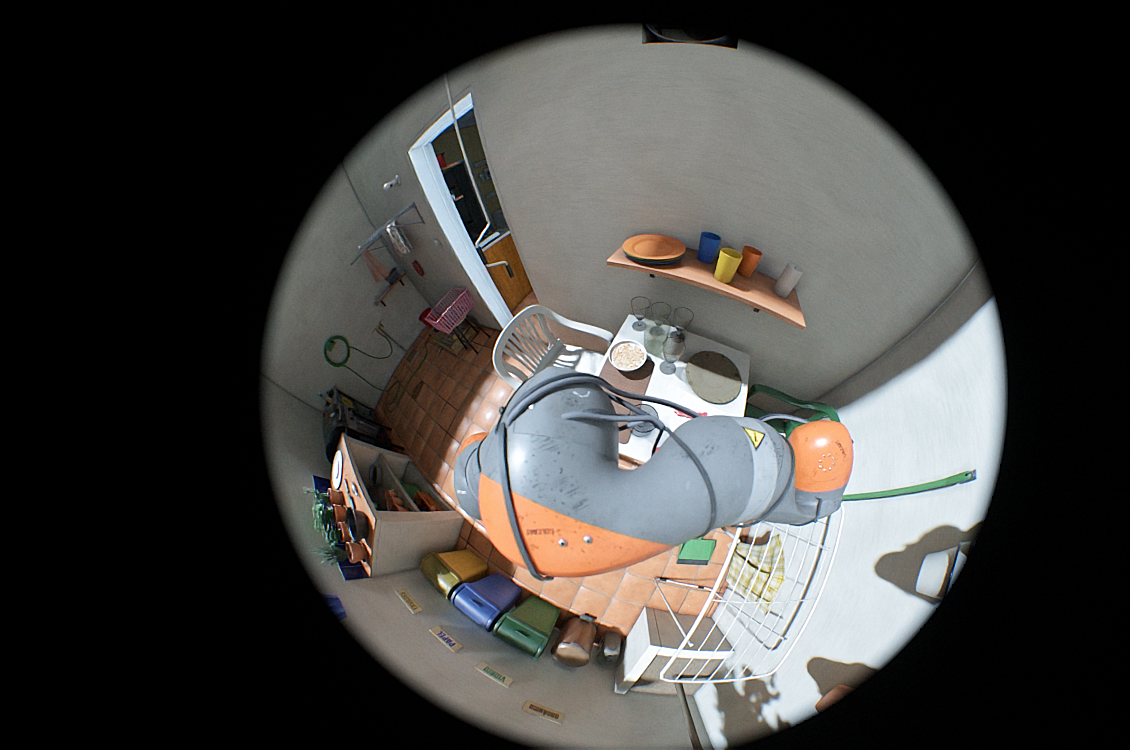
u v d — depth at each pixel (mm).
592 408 180
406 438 1396
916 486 196
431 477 1267
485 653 311
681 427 219
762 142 208
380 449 940
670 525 132
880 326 443
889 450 397
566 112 226
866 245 274
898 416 388
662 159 372
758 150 238
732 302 796
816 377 899
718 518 149
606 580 1048
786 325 752
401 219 619
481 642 377
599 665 546
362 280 820
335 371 770
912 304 261
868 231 233
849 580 280
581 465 143
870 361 595
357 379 1149
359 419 999
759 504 157
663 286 874
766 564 495
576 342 1631
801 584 492
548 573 107
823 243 381
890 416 434
